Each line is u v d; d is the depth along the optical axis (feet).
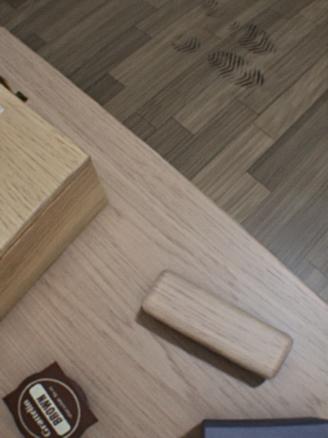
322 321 1.352
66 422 1.224
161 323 1.384
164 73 3.561
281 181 3.172
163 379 1.323
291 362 1.315
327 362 1.306
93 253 1.475
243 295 1.399
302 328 1.350
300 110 3.372
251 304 1.388
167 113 3.421
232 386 1.302
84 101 1.689
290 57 3.564
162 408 1.291
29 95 1.721
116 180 1.562
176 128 3.369
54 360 1.358
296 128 3.317
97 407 1.301
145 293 1.420
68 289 1.437
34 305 1.424
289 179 3.174
